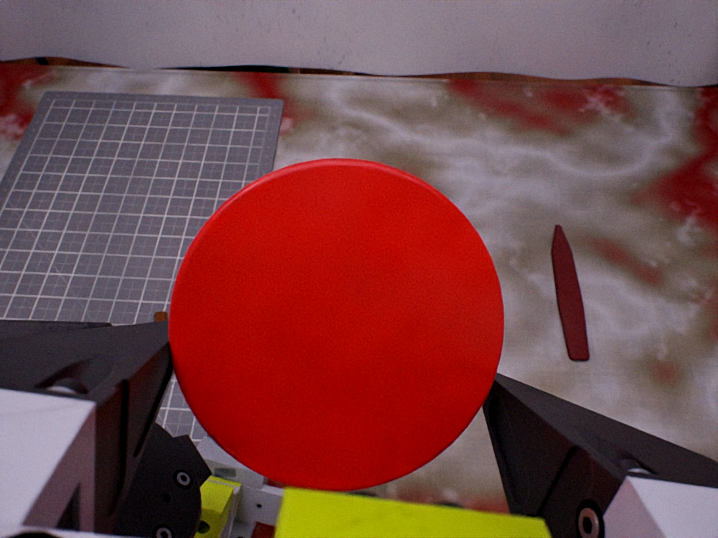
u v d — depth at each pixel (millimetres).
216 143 618
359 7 600
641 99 650
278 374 118
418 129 629
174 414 464
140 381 97
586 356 482
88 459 75
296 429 119
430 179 592
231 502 272
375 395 120
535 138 621
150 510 162
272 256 116
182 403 468
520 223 562
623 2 579
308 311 117
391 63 659
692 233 554
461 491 433
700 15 582
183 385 115
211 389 116
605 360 487
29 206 576
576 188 584
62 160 607
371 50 646
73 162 606
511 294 521
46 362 89
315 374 118
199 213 569
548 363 486
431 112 643
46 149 616
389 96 657
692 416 461
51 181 592
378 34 625
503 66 668
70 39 666
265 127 630
